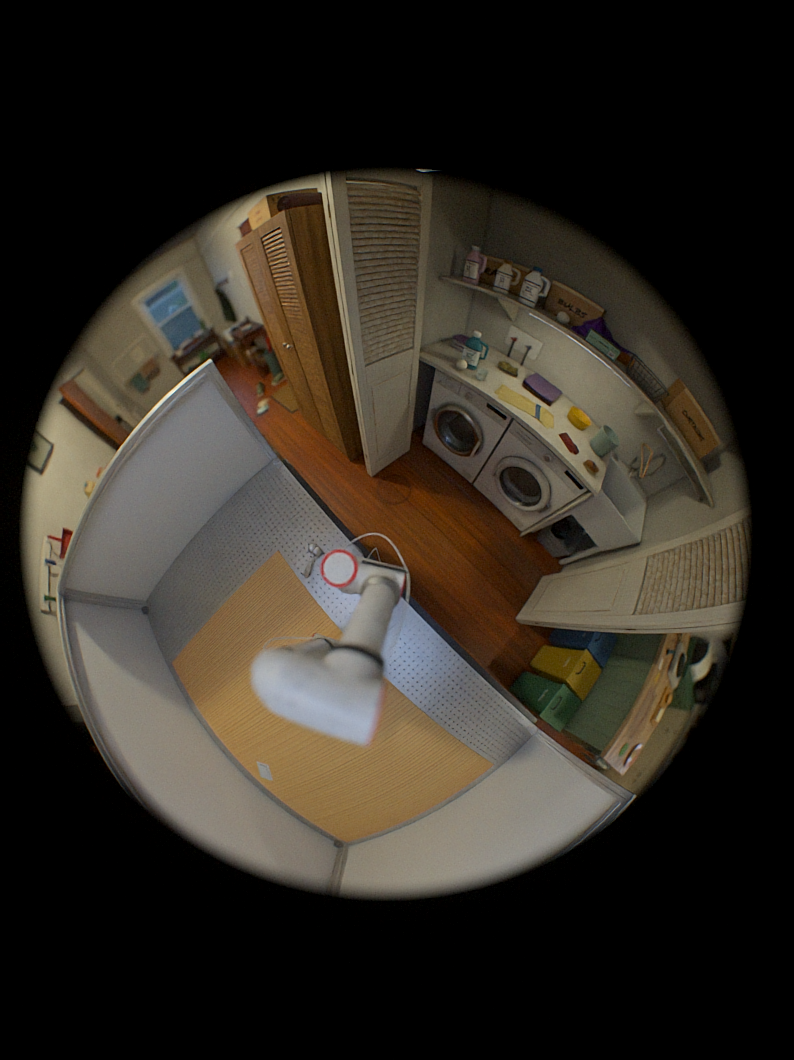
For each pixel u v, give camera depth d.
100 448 0.968
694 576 0.255
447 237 0.416
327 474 1.872
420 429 2.012
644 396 0.393
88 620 0.333
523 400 0.977
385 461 1.789
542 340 0.851
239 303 1.605
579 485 0.930
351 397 1.301
